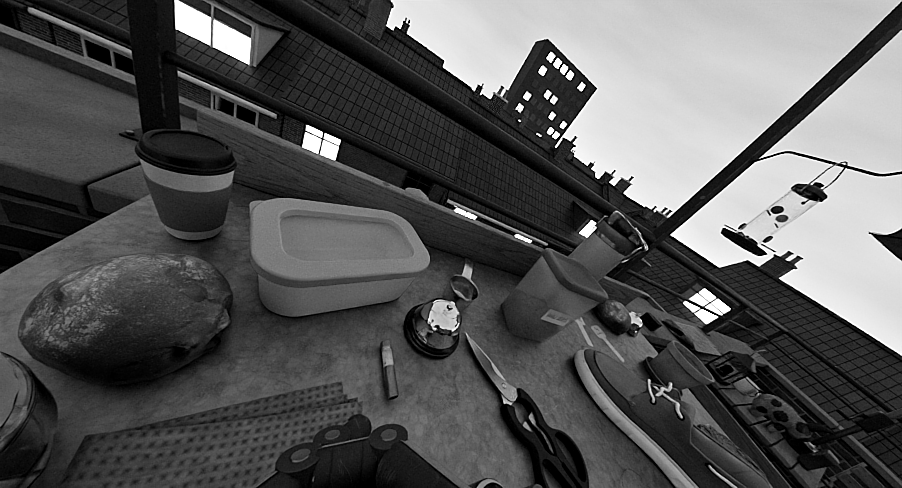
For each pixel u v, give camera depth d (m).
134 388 0.150
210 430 0.148
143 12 0.333
